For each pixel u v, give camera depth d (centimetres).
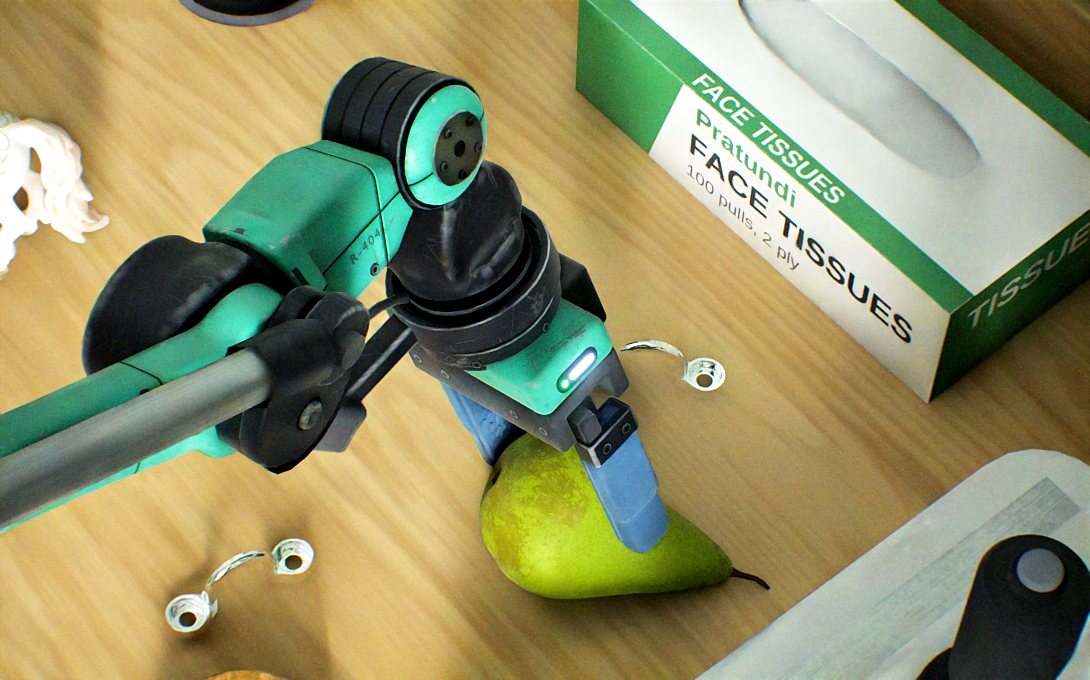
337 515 93.5
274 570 91.2
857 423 96.4
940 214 94.8
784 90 98.2
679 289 99.9
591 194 102.7
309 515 93.5
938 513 86.9
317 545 92.8
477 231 78.8
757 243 100.7
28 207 99.9
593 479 85.0
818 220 95.9
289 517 93.4
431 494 94.1
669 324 98.9
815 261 97.8
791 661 83.4
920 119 98.7
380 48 107.1
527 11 108.5
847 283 96.7
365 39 107.4
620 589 89.9
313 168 74.2
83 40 107.0
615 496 85.0
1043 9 100.3
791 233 98.1
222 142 103.9
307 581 91.9
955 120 97.5
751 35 99.9
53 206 97.2
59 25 107.5
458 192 77.0
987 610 70.2
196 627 89.9
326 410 72.3
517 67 106.6
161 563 92.2
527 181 103.0
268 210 73.1
